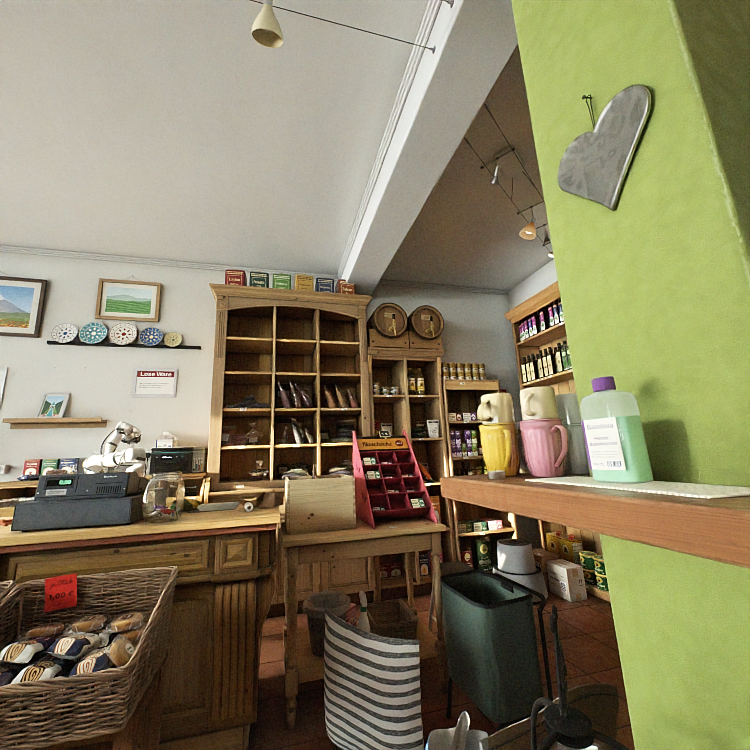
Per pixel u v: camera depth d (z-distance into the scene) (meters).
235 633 1.458
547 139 0.864
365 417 3.140
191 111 1.967
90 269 3.246
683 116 0.573
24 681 0.896
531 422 0.786
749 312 0.488
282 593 2.673
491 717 1.340
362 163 2.364
